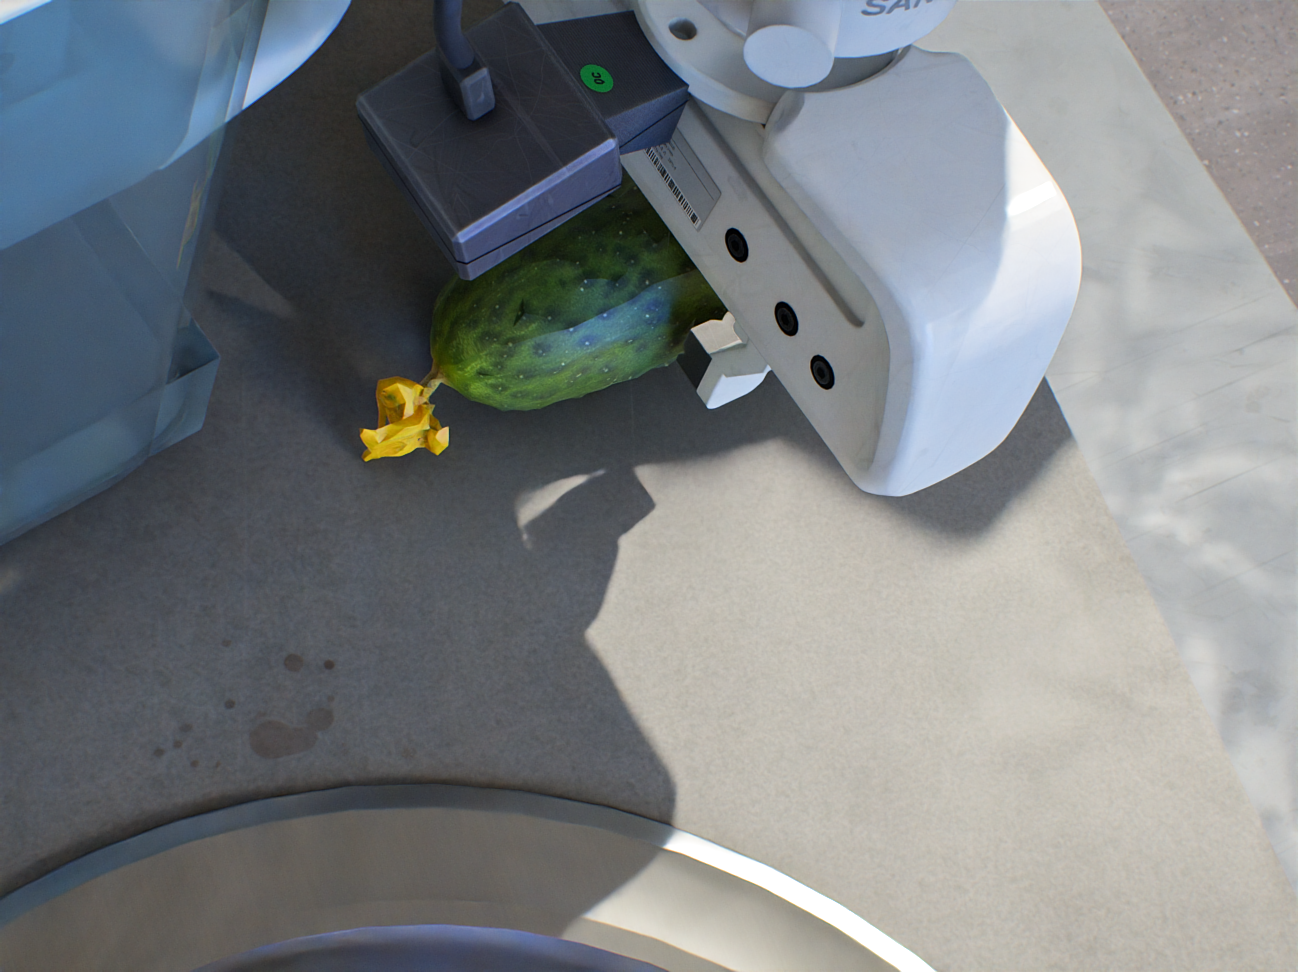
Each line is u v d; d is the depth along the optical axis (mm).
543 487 849
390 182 880
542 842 805
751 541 854
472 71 711
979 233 729
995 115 748
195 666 809
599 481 853
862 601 853
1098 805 841
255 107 881
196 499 828
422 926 791
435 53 733
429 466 845
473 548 838
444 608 829
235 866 787
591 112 726
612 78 737
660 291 827
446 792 805
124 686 803
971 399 747
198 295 853
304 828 794
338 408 847
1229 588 1557
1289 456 1595
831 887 817
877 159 732
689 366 832
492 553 838
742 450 866
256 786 799
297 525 831
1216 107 2083
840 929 809
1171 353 1607
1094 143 1653
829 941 808
